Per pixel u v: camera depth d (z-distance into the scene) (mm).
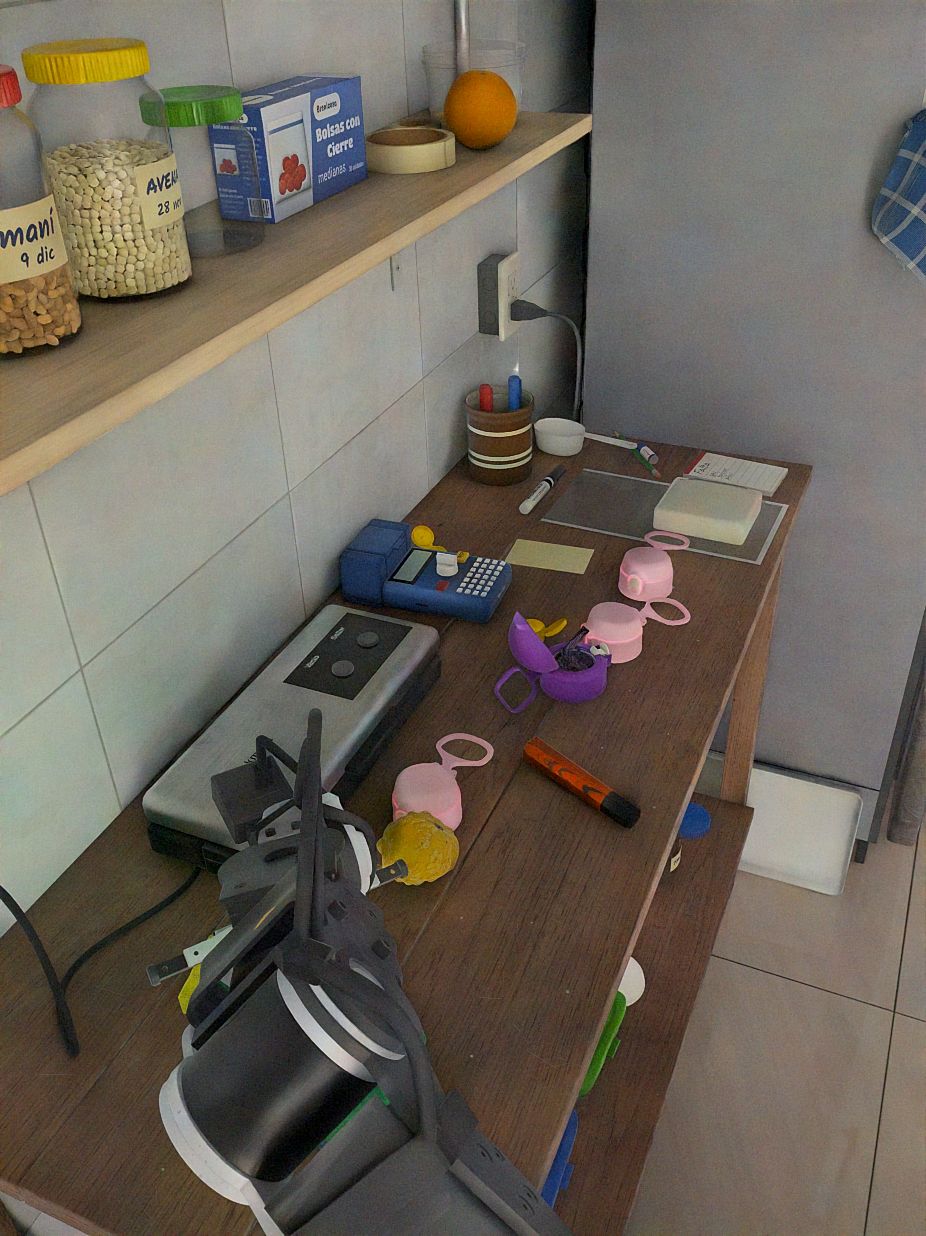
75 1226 752
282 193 923
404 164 1054
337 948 421
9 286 654
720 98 1504
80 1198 750
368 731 1054
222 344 708
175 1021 864
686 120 1537
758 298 1627
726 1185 1645
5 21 755
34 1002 883
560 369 2030
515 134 1195
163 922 946
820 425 1691
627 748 1112
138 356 676
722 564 1395
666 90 1526
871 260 1536
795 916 2057
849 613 1842
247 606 1198
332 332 1245
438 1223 364
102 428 621
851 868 2150
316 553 1317
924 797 1979
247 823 667
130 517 986
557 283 1918
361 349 1316
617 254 1677
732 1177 1654
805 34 1423
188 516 1065
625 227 1651
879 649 1855
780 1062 1809
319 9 1094
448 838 938
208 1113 391
